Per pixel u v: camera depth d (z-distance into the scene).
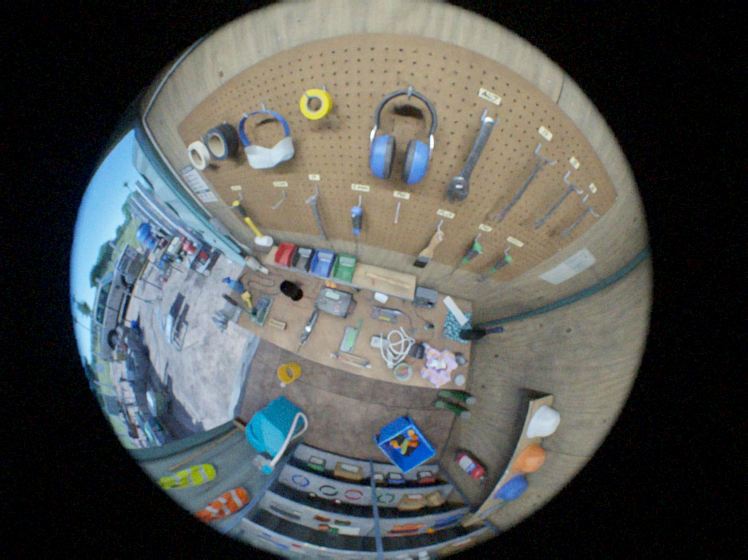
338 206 0.476
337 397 1.354
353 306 0.906
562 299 0.474
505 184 0.226
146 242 1.312
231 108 0.151
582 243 0.179
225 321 0.782
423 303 0.861
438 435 1.092
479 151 0.171
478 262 0.521
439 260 0.599
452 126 0.174
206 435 0.553
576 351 0.274
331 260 0.783
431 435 1.103
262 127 0.227
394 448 1.039
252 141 0.264
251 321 0.849
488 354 1.146
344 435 1.148
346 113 0.202
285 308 0.895
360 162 0.314
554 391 0.314
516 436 0.377
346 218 0.523
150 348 1.183
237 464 0.482
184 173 0.345
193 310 1.701
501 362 0.936
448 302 0.911
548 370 0.442
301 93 0.157
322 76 0.123
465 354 0.761
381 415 1.261
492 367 1.021
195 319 1.637
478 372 1.182
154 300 1.698
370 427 1.197
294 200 0.485
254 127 0.223
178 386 1.064
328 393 1.371
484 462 0.435
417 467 0.831
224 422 1.018
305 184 0.410
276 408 1.034
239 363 1.439
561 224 0.197
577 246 0.205
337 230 0.602
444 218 0.400
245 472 0.431
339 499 0.444
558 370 0.361
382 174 0.260
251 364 1.452
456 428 1.034
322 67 0.103
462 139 0.189
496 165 0.201
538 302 0.625
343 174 0.357
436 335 0.823
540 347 0.589
